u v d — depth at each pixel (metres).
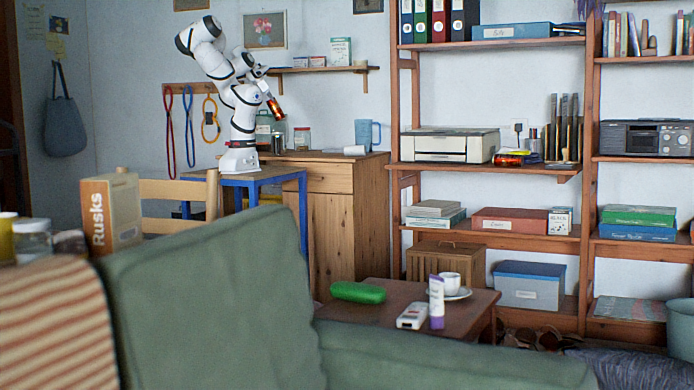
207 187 1.968
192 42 2.967
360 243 3.343
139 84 4.305
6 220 1.459
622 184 3.149
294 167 3.218
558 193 3.282
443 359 1.325
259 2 3.844
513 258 3.424
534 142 3.163
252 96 3.010
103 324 0.857
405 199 3.621
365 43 3.603
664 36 2.982
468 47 3.167
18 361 0.743
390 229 3.695
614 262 3.214
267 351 1.188
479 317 1.632
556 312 3.057
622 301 3.133
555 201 3.294
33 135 4.096
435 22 3.102
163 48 4.182
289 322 1.262
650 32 3.004
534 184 3.326
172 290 1.007
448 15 3.123
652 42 2.746
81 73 4.408
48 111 4.118
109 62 4.388
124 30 4.297
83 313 0.833
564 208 3.072
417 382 1.317
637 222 2.873
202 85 4.072
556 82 3.212
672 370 1.913
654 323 2.859
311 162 3.317
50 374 0.779
